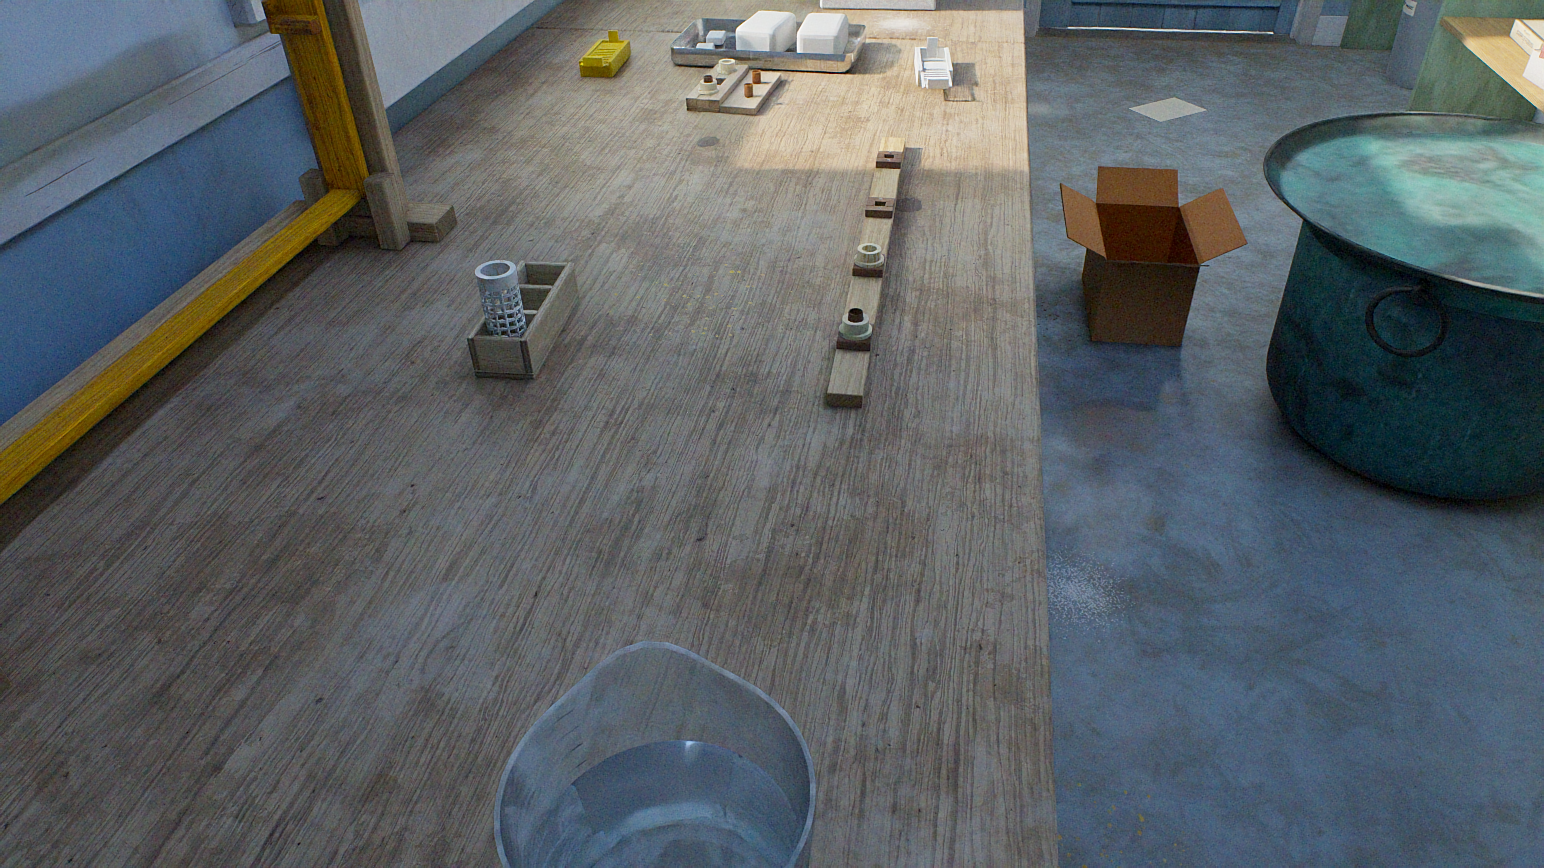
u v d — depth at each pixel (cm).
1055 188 302.0
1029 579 51.8
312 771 43.7
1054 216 287.0
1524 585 171.4
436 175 94.7
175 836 41.4
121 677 48.0
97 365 64.2
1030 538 54.2
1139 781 143.3
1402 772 143.5
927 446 60.7
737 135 101.0
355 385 67.2
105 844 41.2
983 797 42.0
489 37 122.8
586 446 61.4
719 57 116.7
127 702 46.8
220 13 78.8
